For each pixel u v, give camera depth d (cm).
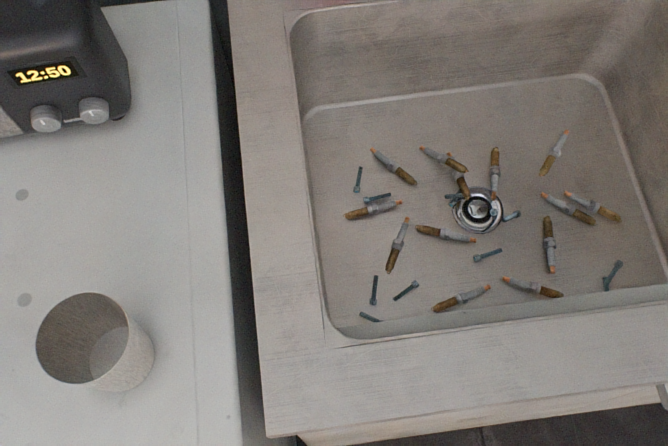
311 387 55.8
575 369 56.2
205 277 62.8
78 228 64.9
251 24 70.7
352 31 75.6
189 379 59.1
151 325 61.1
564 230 82.0
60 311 52.6
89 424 57.7
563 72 90.2
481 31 79.0
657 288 61.9
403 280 79.7
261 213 62.1
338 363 56.5
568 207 81.7
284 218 61.9
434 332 57.5
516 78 89.9
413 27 76.4
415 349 56.9
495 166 84.1
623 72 84.5
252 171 63.8
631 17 79.0
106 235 64.6
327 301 78.8
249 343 72.2
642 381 55.7
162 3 75.7
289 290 59.1
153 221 65.1
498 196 83.9
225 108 78.8
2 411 58.3
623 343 57.0
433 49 81.0
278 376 56.2
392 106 89.3
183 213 65.4
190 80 71.6
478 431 137.8
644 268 80.0
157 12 75.2
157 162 67.7
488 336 57.3
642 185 83.4
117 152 68.2
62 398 58.6
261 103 66.8
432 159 86.1
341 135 87.6
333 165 85.9
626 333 57.3
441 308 77.4
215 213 65.4
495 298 78.7
